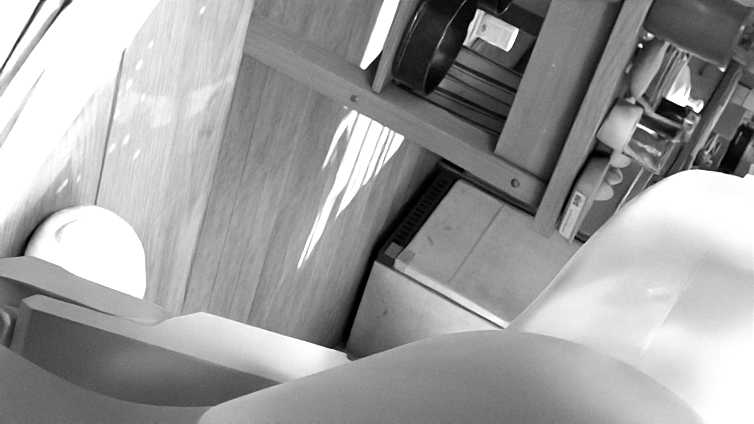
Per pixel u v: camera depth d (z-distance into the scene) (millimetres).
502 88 3294
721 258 188
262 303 5265
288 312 5684
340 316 6618
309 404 122
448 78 3265
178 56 1072
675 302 180
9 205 714
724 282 183
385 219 6518
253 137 4288
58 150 962
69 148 976
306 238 5402
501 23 5677
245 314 5124
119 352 187
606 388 145
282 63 3108
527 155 2969
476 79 3301
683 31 2670
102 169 1043
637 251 190
